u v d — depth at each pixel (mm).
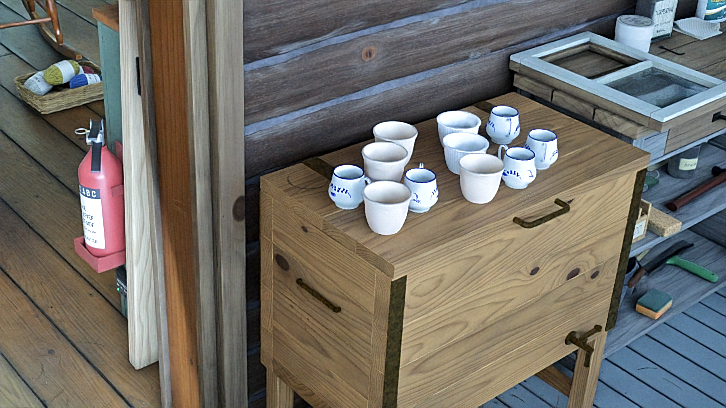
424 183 1868
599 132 2251
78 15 4911
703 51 2664
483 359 2073
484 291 1973
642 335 2749
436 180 2021
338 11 2064
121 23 2139
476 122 2133
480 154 1970
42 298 2906
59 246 3143
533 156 1995
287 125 2112
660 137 2364
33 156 3645
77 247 2625
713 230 3200
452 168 2041
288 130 2115
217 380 2268
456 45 2343
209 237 2077
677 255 3060
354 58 2151
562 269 2134
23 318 2822
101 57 2477
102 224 2535
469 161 1967
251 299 2252
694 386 2705
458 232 1853
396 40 2213
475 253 1900
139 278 2493
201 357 2213
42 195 3411
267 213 2021
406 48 2241
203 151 1976
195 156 1969
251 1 1920
